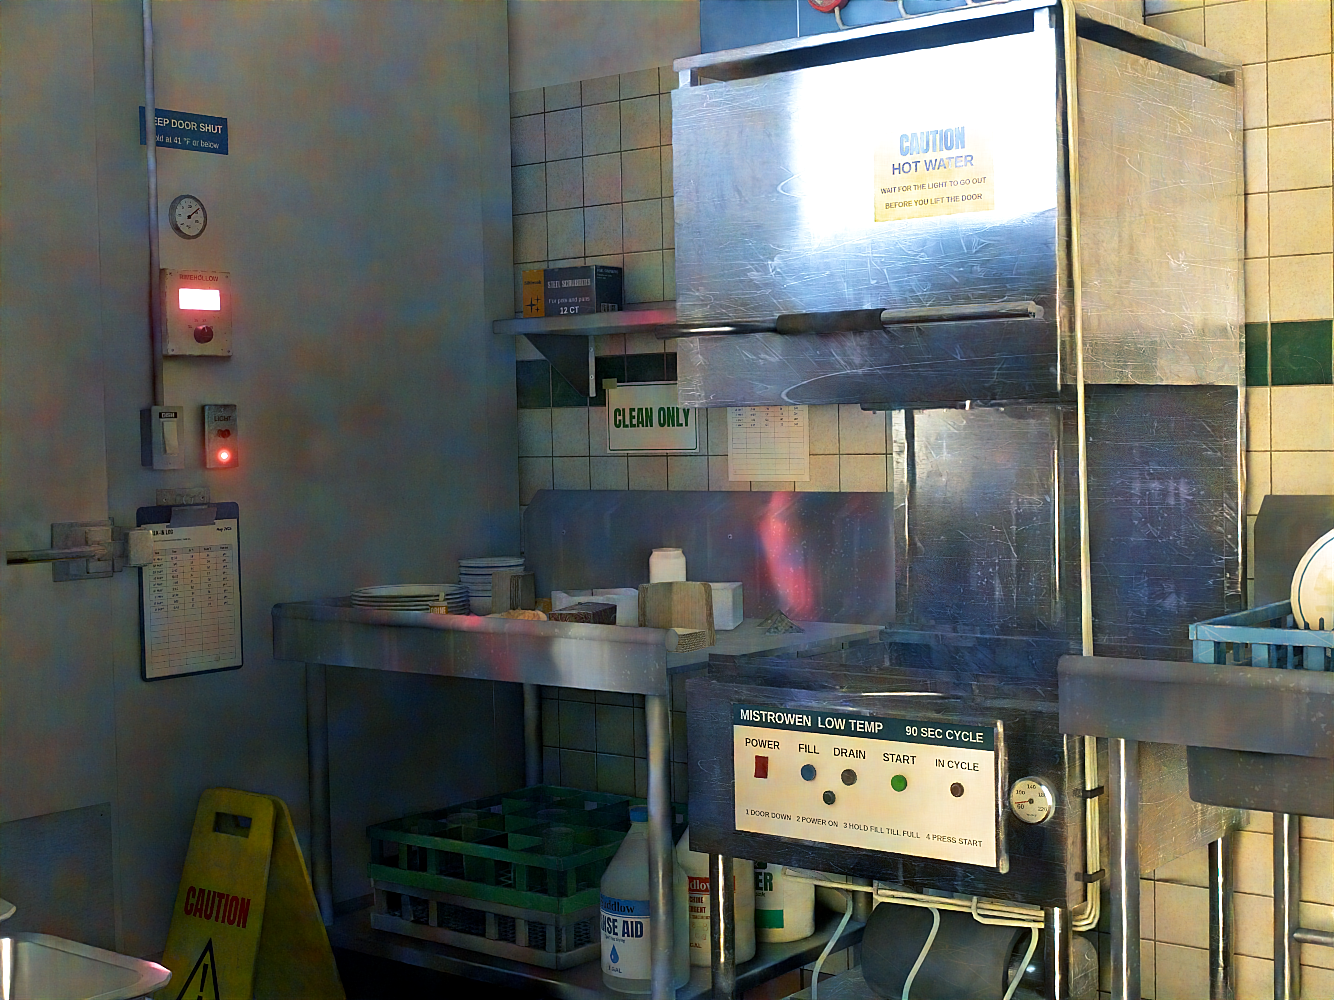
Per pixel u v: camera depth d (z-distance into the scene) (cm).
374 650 342.7
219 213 356.5
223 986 326.9
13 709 311.7
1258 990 320.3
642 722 403.1
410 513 396.0
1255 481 316.8
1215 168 300.7
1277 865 306.3
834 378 281.7
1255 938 320.3
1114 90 271.6
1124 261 274.6
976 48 264.4
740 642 333.6
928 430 348.2
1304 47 308.3
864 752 280.3
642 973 314.0
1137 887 257.8
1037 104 258.9
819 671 293.4
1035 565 335.7
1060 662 256.9
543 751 421.5
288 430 370.1
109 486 337.9
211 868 335.7
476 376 411.1
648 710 308.4
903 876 278.5
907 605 350.7
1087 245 265.2
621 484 403.8
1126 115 274.8
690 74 297.0
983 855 268.5
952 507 345.8
